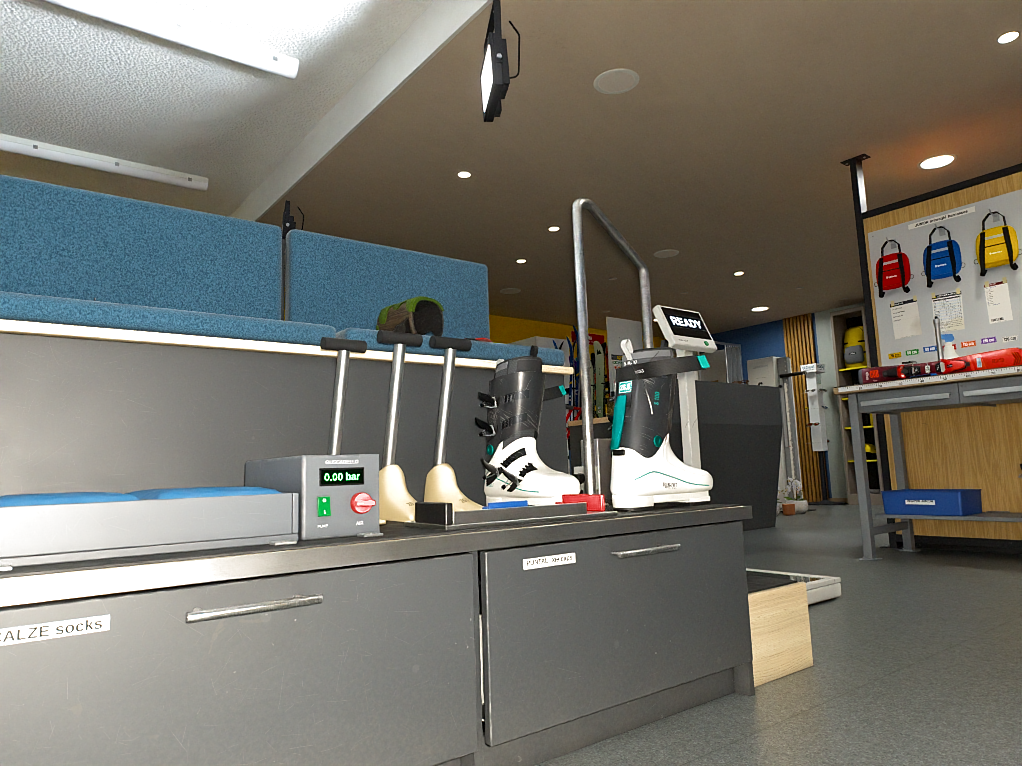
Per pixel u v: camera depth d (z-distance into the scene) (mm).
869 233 4195
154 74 3595
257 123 4125
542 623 1204
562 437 2016
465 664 1102
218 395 1452
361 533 1114
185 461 1398
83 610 805
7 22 3154
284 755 919
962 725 1343
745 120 3799
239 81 3684
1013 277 3596
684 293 7567
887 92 3560
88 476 1294
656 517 1405
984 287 3697
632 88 3431
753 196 4888
